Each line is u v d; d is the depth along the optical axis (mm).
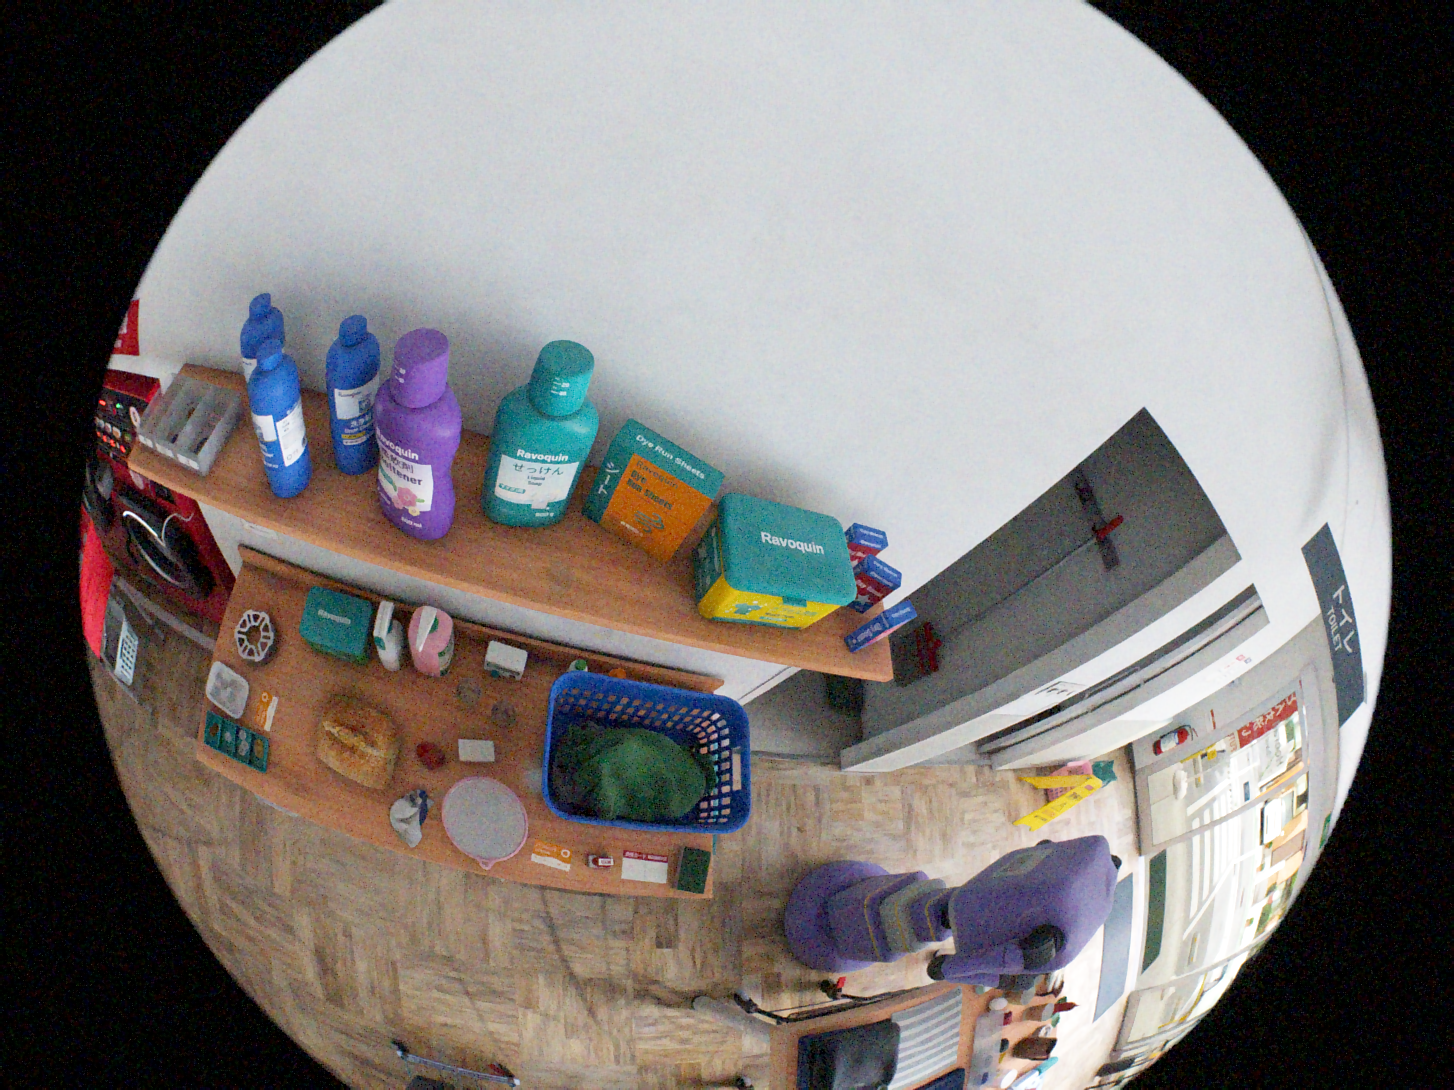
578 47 254
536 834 972
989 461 696
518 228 416
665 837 1100
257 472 446
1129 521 1473
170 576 843
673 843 1100
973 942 1140
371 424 488
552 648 1156
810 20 239
